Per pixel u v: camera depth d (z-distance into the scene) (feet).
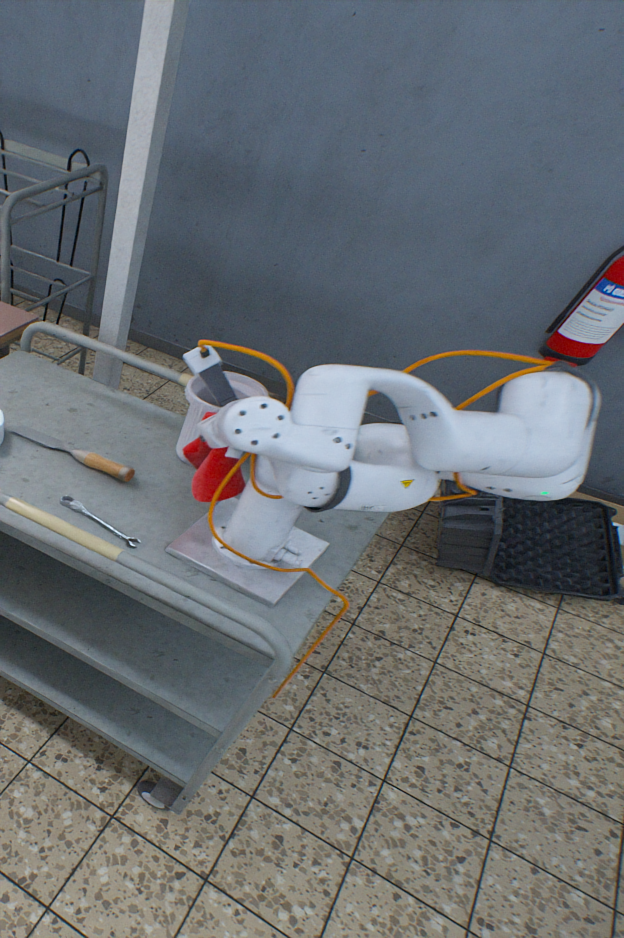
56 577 4.860
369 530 4.081
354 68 7.402
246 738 6.061
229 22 7.735
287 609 3.558
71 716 5.220
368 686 6.601
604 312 7.163
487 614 7.448
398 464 2.861
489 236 7.700
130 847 5.306
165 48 4.413
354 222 8.289
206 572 3.674
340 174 8.053
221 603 3.142
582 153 6.923
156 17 4.336
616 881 5.568
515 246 7.642
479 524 6.936
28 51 9.103
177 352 10.804
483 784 6.007
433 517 8.558
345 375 2.438
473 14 6.722
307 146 8.053
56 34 8.785
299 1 7.314
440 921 5.199
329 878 5.311
